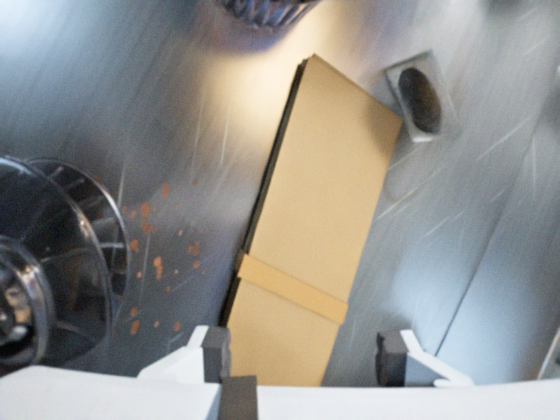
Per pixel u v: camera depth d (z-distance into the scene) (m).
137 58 0.208
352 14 0.245
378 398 0.092
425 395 0.092
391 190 0.269
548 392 0.088
